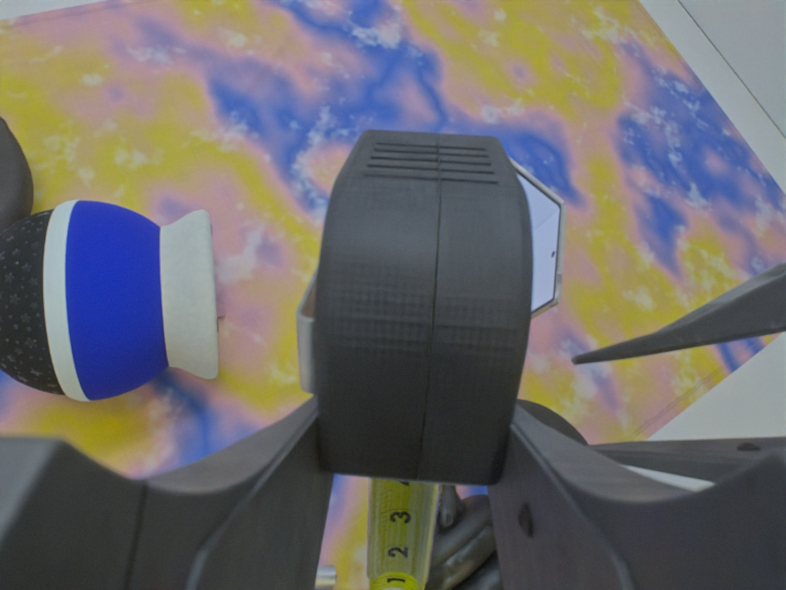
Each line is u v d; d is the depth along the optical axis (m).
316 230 0.466
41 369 0.286
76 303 0.275
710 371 0.527
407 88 0.554
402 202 0.100
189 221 0.328
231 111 0.485
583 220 0.552
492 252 0.095
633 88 0.651
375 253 0.095
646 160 0.611
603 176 0.583
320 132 0.505
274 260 0.447
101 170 0.435
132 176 0.440
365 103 0.532
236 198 0.458
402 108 0.542
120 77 0.470
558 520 0.075
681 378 0.514
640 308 0.531
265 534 0.078
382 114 0.532
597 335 0.506
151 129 0.460
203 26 0.513
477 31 0.613
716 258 0.585
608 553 0.057
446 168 0.114
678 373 0.515
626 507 0.055
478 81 0.584
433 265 0.095
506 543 0.111
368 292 0.095
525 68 0.612
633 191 0.587
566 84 0.621
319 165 0.492
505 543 0.113
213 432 0.387
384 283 0.095
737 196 0.632
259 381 0.409
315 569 0.117
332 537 0.383
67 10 0.481
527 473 0.092
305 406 0.117
